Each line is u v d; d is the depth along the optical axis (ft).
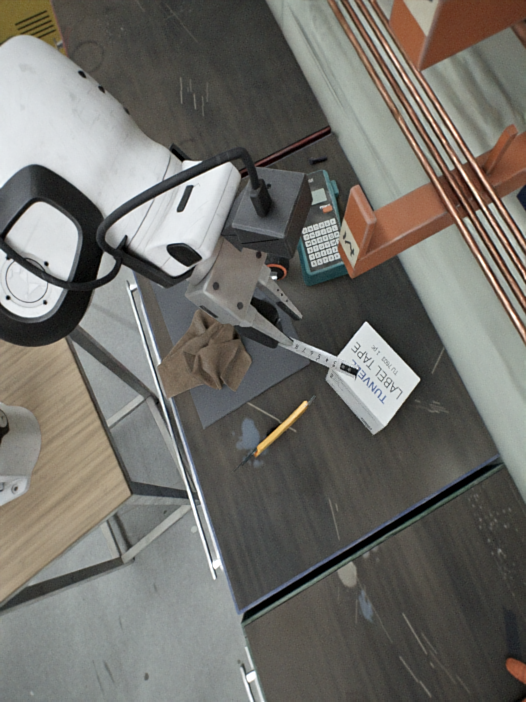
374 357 2.339
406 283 2.751
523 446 2.229
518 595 2.231
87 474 2.691
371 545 2.348
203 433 2.555
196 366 2.540
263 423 2.552
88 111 0.923
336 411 2.548
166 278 1.098
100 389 5.910
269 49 3.364
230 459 2.504
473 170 1.129
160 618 5.082
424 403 2.533
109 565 4.503
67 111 0.898
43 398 2.846
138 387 4.994
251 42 3.394
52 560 2.589
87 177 0.945
